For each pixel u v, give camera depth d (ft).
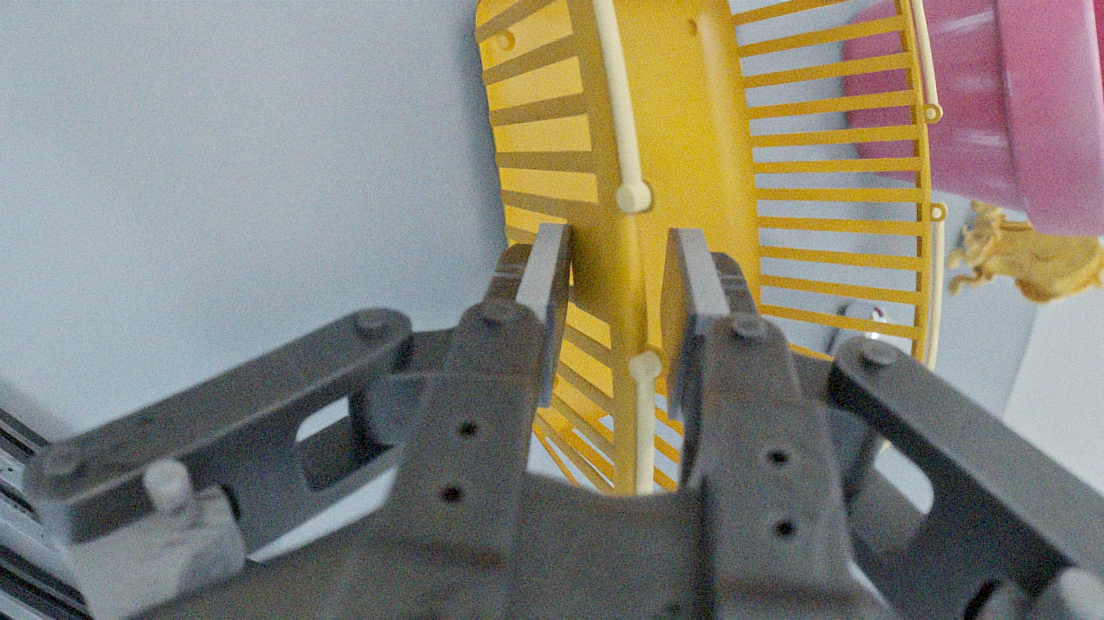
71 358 0.474
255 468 0.225
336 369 0.249
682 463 0.230
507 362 0.238
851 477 0.177
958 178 0.545
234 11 0.508
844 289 0.507
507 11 0.438
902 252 0.786
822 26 0.712
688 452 0.235
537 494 0.172
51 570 0.462
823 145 0.708
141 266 0.490
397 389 0.267
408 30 0.547
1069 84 0.332
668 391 0.287
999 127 0.443
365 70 0.537
